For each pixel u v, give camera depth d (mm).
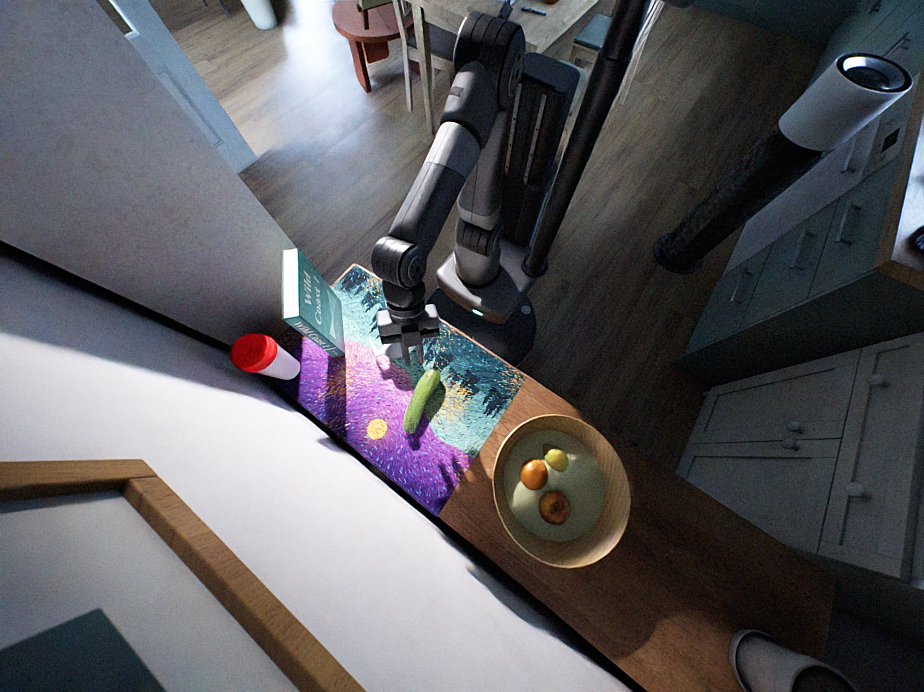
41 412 222
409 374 762
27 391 231
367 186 2079
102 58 383
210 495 262
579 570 615
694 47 2782
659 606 595
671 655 568
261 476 347
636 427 1501
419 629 293
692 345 1511
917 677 764
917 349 806
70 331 352
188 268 594
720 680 557
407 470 678
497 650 359
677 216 2022
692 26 2916
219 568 183
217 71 2531
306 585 244
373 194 2053
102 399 281
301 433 596
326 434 722
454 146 437
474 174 601
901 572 603
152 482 208
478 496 662
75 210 433
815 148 1136
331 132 2278
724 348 1333
